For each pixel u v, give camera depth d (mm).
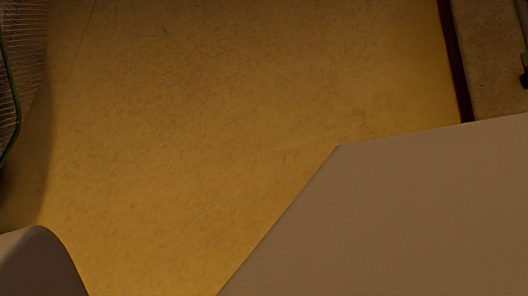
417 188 56
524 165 55
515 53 643
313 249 52
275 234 55
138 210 718
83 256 705
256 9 828
